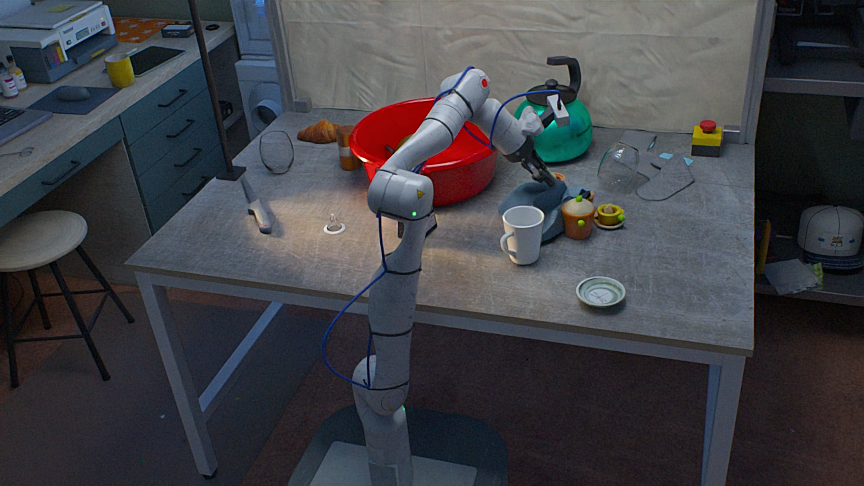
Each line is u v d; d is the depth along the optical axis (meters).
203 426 2.234
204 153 3.166
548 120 1.787
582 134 2.140
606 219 1.897
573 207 1.848
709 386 2.177
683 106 2.240
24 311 3.033
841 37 2.360
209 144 3.191
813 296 2.485
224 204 2.123
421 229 1.534
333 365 2.675
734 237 1.848
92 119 2.585
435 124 1.611
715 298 1.675
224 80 3.415
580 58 2.255
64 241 2.529
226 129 3.547
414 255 1.552
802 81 2.145
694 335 1.586
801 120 2.829
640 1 2.131
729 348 1.556
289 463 2.344
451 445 1.962
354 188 2.147
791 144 2.883
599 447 2.317
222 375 2.340
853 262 2.537
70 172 2.516
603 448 2.313
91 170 2.865
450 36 2.333
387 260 1.577
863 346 2.583
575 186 2.080
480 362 2.640
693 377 2.520
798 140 2.869
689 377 2.521
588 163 2.173
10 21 2.929
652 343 1.603
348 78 2.504
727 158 2.146
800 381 2.476
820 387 2.450
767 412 2.383
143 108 2.802
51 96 2.758
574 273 1.777
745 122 2.167
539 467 2.272
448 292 1.751
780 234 2.730
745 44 2.106
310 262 1.879
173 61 2.962
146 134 2.832
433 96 2.448
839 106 2.766
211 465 2.294
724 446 1.699
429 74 2.414
